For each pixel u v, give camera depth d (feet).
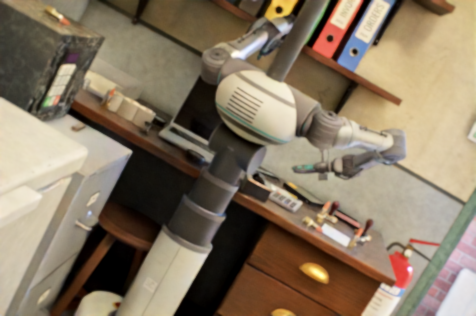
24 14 6.002
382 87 9.540
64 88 6.836
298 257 7.908
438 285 16.047
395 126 9.591
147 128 8.103
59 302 7.964
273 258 7.939
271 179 9.341
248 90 6.528
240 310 8.061
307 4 6.594
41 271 6.320
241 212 9.968
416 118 9.546
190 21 9.689
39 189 4.431
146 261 7.103
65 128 6.984
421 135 9.569
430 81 9.460
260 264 7.964
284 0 8.615
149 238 8.093
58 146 4.661
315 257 7.889
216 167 6.885
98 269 10.278
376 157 7.244
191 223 6.901
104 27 9.821
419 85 9.483
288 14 8.177
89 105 7.926
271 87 6.588
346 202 9.796
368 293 7.881
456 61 9.387
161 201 10.067
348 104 9.618
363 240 8.544
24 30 6.020
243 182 8.042
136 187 10.078
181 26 9.711
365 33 8.566
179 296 7.114
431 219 9.704
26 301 6.370
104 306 7.470
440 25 9.347
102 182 6.852
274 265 7.949
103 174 6.691
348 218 9.322
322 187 9.804
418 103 9.517
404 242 9.786
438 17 9.335
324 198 9.821
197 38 9.711
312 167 7.757
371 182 9.724
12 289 4.998
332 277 7.899
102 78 9.521
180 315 10.241
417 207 9.703
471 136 9.402
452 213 9.663
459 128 9.502
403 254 9.446
